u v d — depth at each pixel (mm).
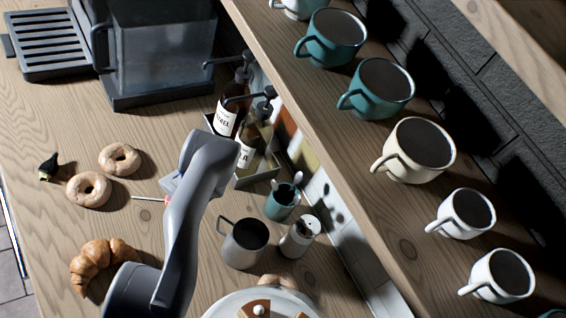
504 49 355
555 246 612
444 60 683
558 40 344
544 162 592
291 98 653
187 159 591
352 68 721
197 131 606
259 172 1137
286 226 1083
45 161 979
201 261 980
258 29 710
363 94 610
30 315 1648
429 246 577
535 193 615
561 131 562
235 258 948
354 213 596
